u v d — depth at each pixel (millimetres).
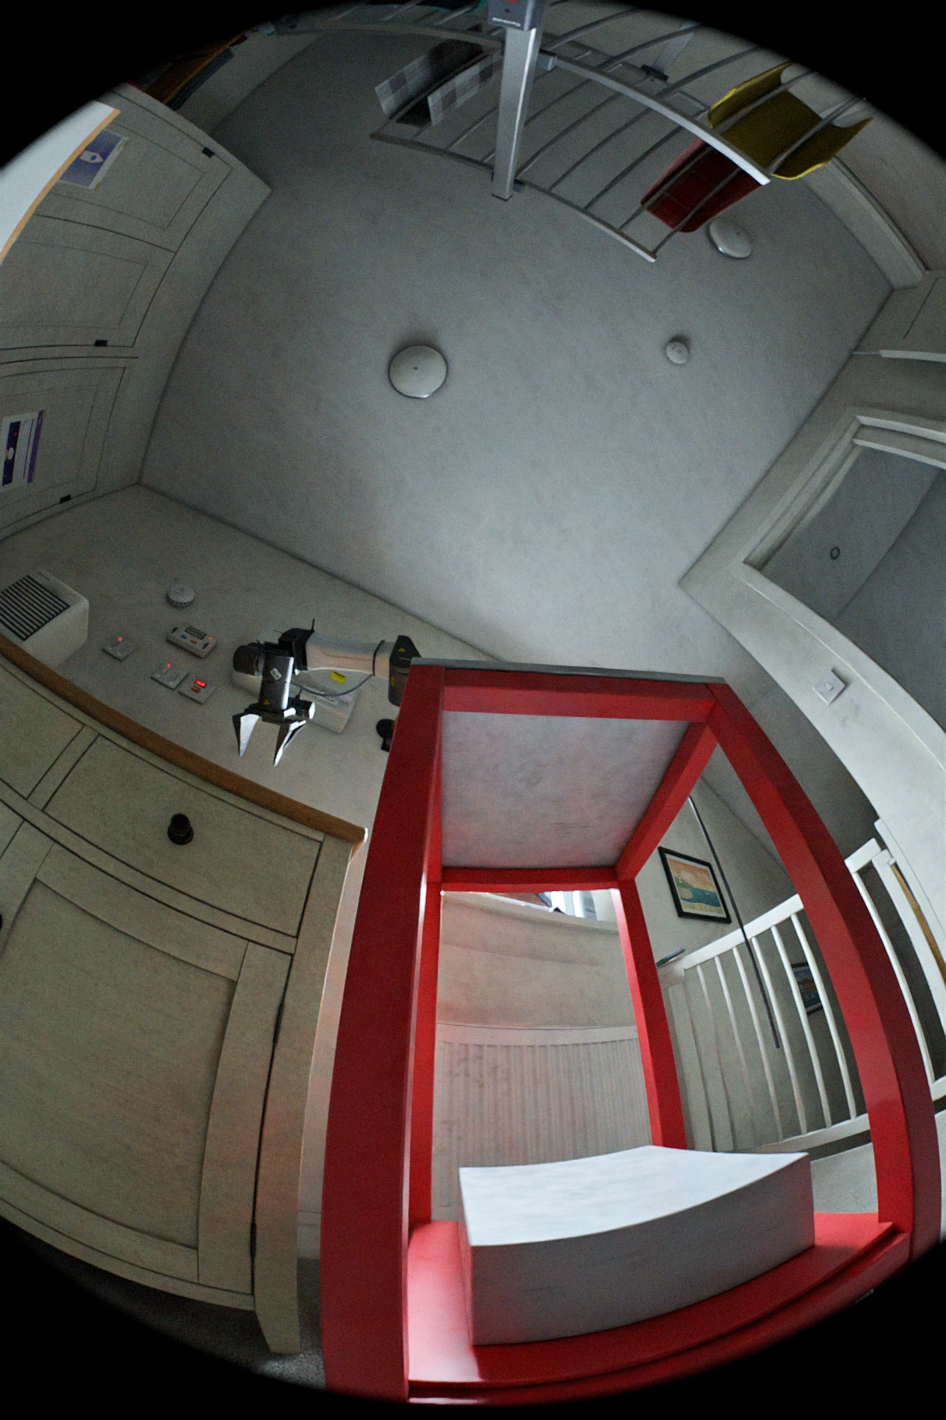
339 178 668
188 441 1419
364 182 706
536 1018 839
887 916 1709
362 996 173
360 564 1881
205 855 421
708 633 2101
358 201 779
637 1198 124
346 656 780
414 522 1765
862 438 1027
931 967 382
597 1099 607
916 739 662
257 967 362
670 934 1327
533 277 1074
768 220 637
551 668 447
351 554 1848
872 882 1960
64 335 484
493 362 1329
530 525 1778
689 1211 85
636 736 501
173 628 1051
